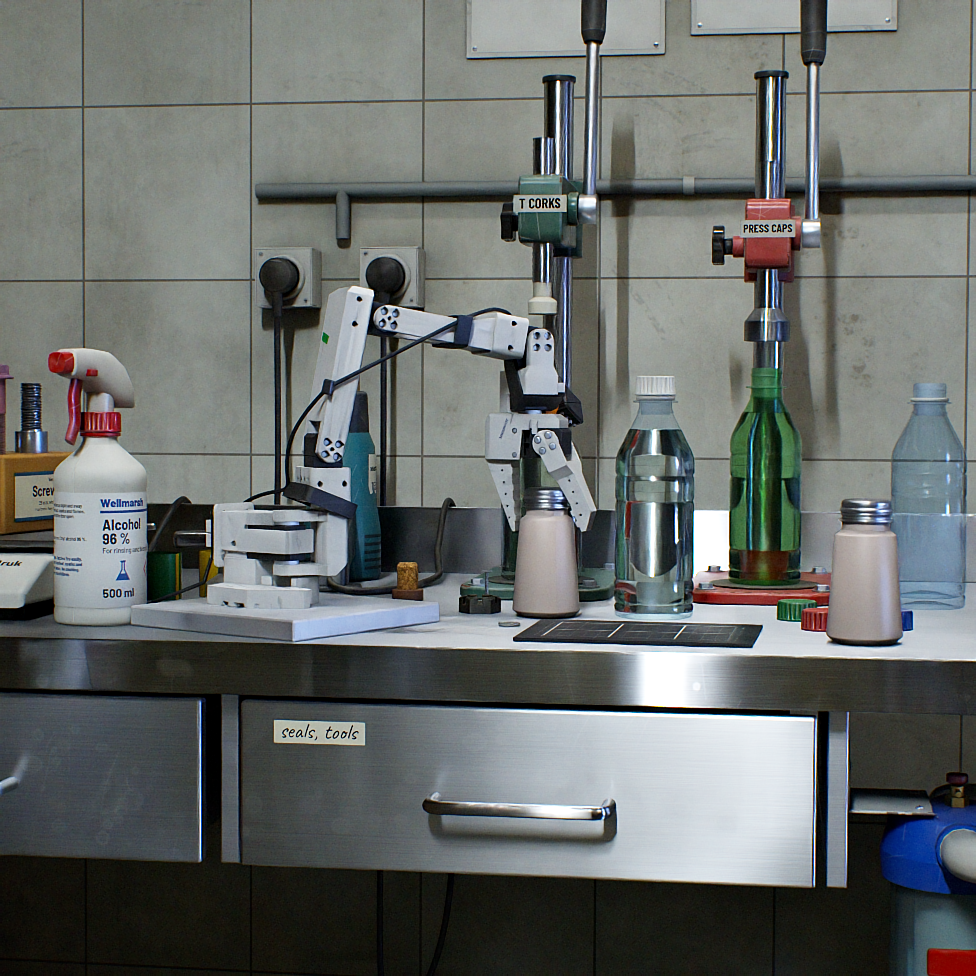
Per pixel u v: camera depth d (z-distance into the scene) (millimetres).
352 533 1948
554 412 1702
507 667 1453
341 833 1482
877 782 2177
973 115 2132
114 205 2284
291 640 1485
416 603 1614
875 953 2184
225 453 2275
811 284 2166
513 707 1464
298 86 2245
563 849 1456
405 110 2227
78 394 1575
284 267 2174
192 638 1506
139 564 1599
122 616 1585
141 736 1503
